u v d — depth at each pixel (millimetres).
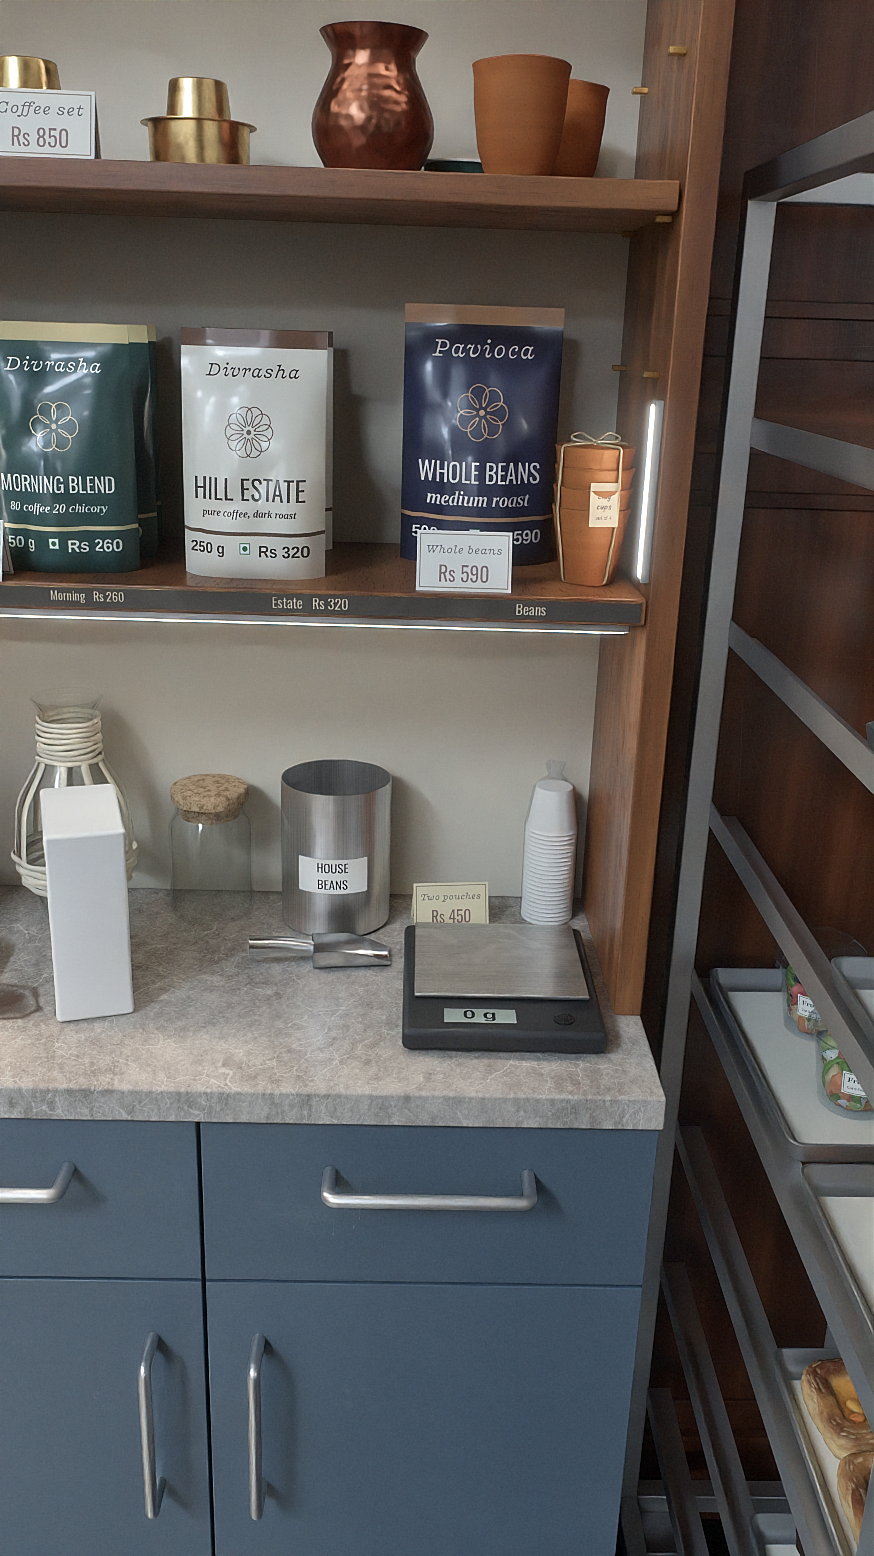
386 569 1092
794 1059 1176
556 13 1083
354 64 951
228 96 1100
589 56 1094
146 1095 997
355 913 1241
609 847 1168
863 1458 946
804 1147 1021
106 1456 1130
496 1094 1004
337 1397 1112
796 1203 985
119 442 1006
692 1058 1467
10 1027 1075
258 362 1002
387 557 1149
